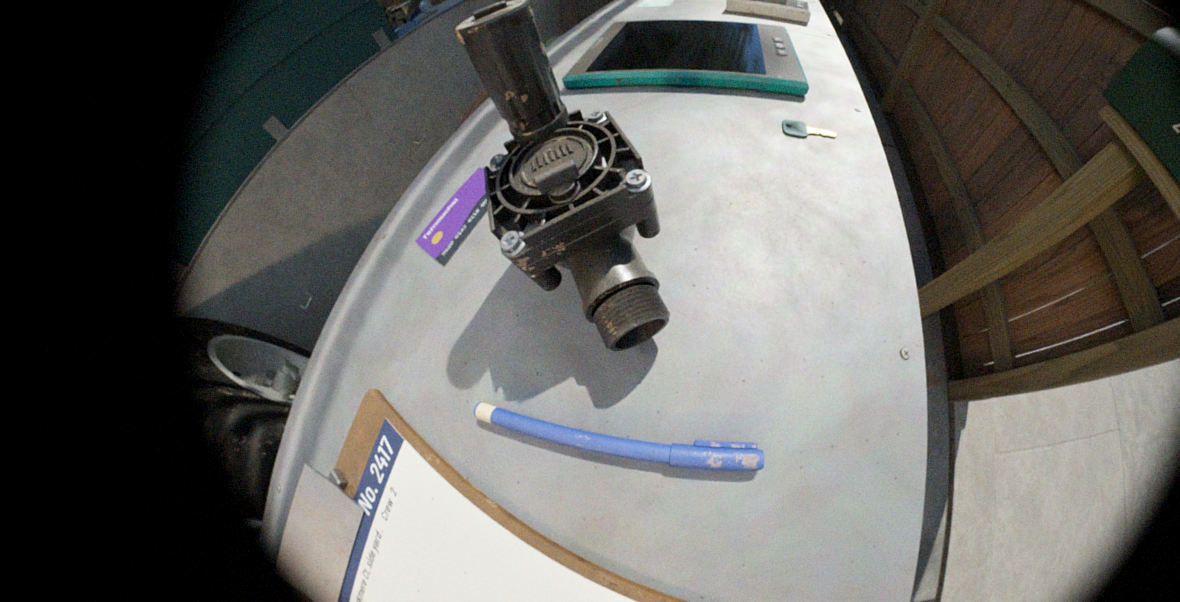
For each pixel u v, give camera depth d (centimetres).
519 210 10.0
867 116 24.7
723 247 16.9
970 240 102.3
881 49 203.3
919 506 9.1
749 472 10.8
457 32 7.1
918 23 136.7
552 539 8.8
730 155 21.1
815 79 28.2
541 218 9.9
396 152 81.6
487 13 7.5
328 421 9.5
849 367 13.2
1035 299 66.1
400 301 14.6
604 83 26.3
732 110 24.2
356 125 62.0
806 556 8.6
